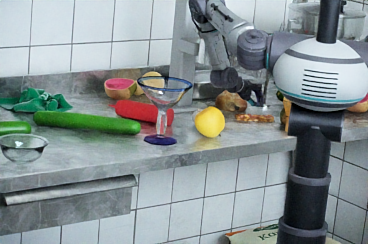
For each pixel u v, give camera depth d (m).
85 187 2.473
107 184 2.513
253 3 3.549
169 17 3.332
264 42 2.508
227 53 2.794
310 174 2.534
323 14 2.436
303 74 2.402
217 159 2.729
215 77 2.788
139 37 3.276
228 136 2.845
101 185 2.502
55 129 2.756
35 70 3.061
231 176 3.702
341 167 3.743
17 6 2.962
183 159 2.652
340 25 3.071
